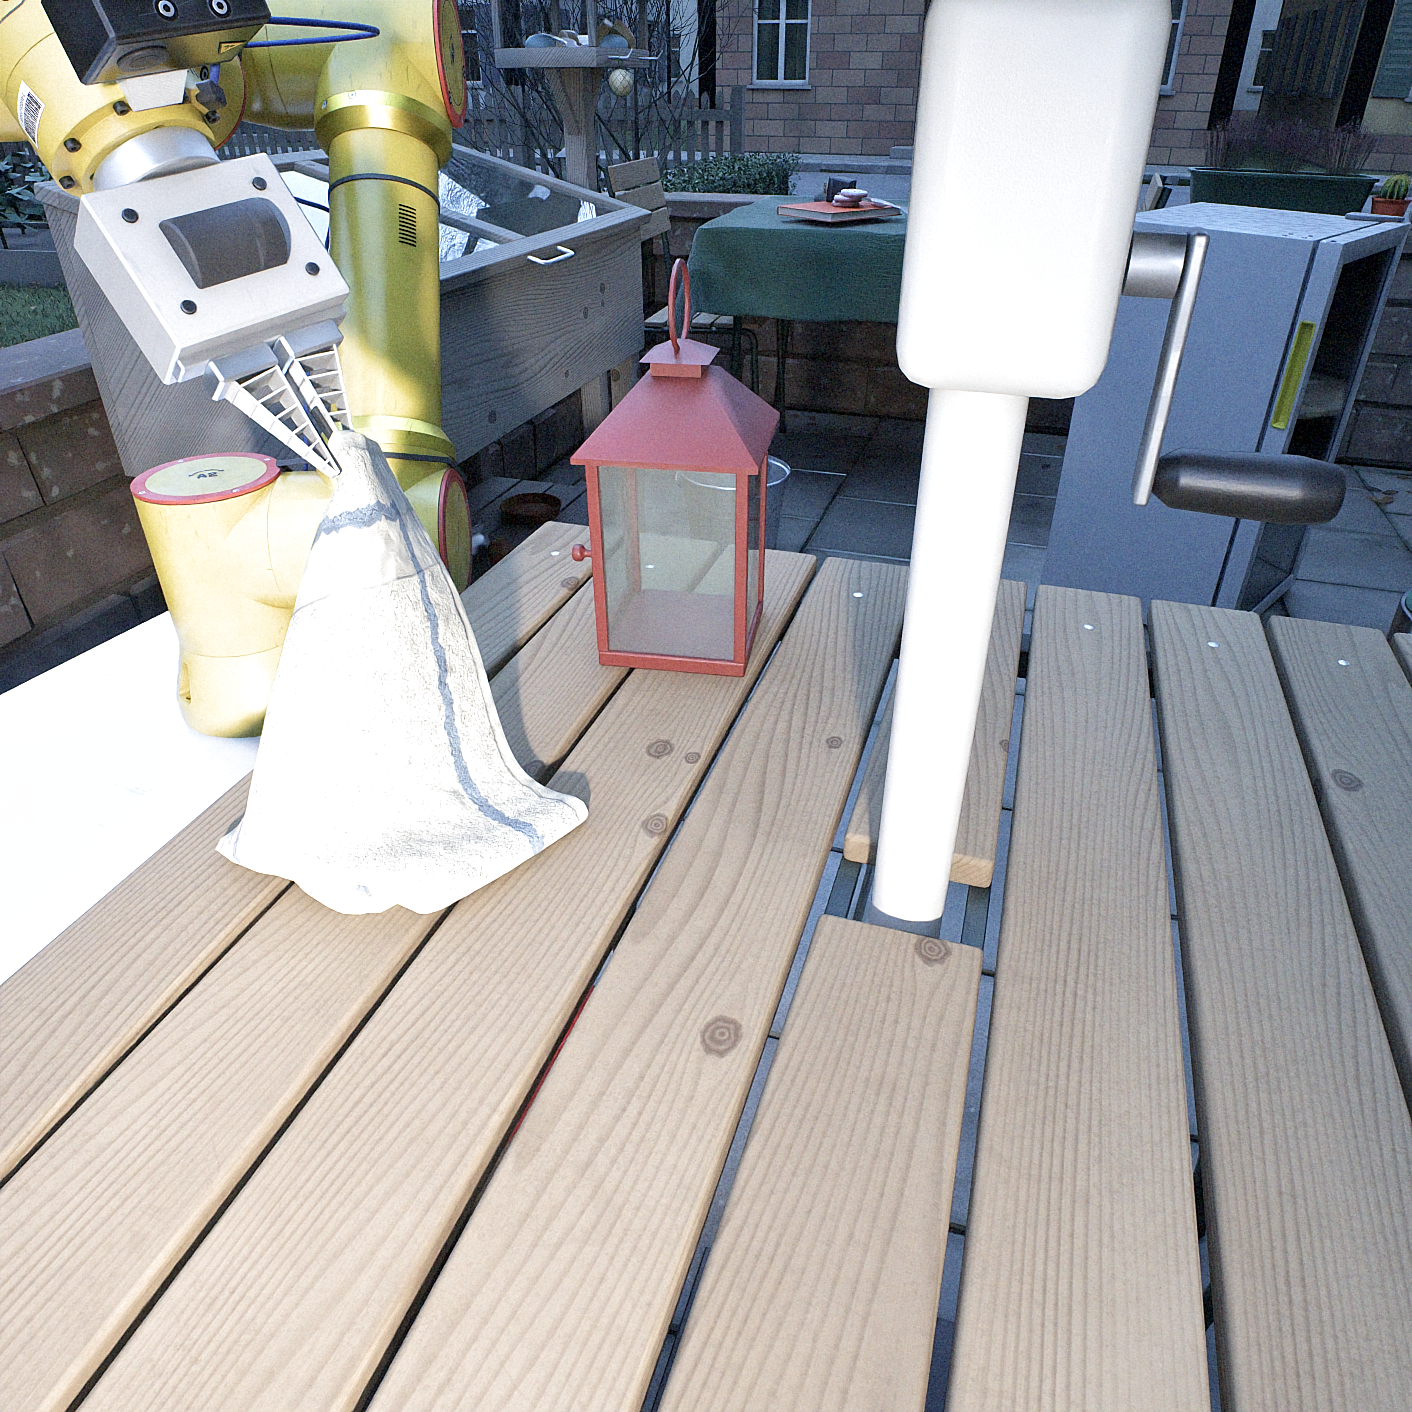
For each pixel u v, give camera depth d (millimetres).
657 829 561
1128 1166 387
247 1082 419
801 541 2752
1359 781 598
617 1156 391
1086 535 2329
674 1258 357
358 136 812
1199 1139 412
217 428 1529
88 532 1649
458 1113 408
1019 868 534
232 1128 401
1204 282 1943
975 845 549
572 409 3353
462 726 552
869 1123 404
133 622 1764
